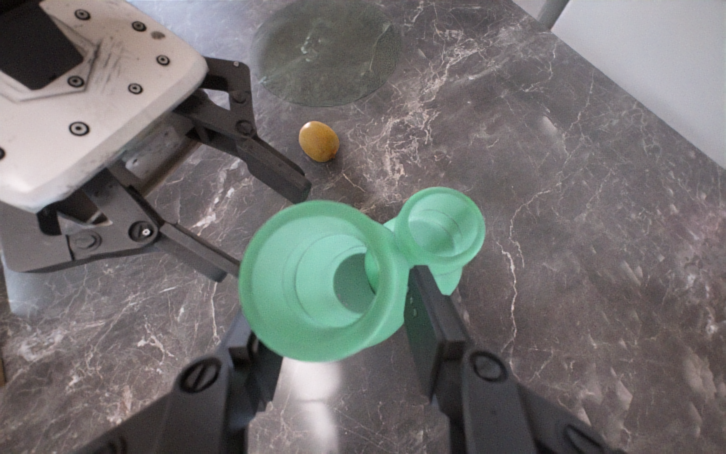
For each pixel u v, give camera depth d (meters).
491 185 0.341
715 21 0.338
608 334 0.281
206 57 0.142
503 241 0.317
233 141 0.151
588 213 0.325
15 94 0.093
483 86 0.393
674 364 0.271
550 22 0.634
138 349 0.288
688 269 0.301
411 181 0.345
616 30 0.424
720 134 0.381
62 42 0.096
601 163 0.347
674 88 0.399
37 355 0.288
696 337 0.279
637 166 0.344
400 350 0.281
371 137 0.368
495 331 0.285
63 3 0.105
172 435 0.050
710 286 0.295
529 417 0.059
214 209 0.339
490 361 0.068
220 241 0.325
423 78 0.400
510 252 0.312
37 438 0.263
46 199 0.093
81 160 0.096
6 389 0.278
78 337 0.293
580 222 0.322
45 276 0.316
